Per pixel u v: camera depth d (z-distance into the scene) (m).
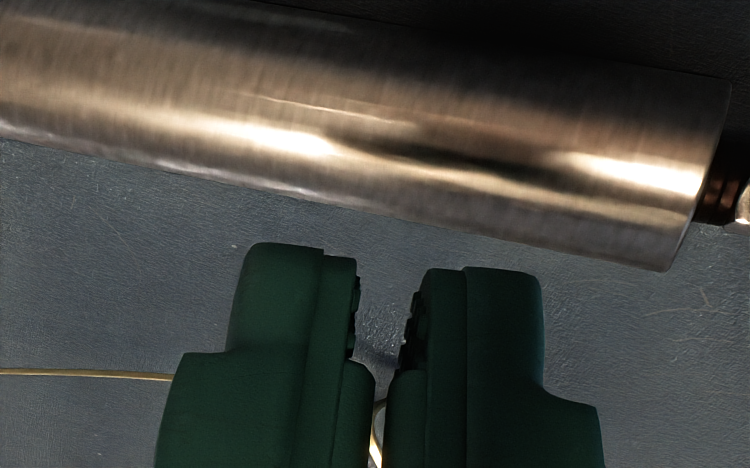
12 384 0.361
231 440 0.125
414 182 0.193
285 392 0.131
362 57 0.194
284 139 0.196
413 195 0.195
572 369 0.269
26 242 0.299
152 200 0.270
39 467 0.402
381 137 0.192
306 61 0.195
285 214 0.259
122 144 0.208
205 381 0.132
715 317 0.241
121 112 0.204
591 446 0.125
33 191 0.281
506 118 0.187
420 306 0.149
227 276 0.283
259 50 0.197
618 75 0.188
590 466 0.123
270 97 0.196
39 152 0.269
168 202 0.268
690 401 0.264
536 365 0.138
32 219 0.290
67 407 0.361
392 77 0.192
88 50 0.203
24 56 0.206
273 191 0.207
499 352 0.137
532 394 0.131
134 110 0.203
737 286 0.232
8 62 0.207
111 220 0.280
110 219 0.280
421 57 0.193
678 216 0.182
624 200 0.183
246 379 0.132
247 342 0.139
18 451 0.397
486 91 0.189
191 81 0.199
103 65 0.203
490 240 0.244
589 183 0.184
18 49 0.206
